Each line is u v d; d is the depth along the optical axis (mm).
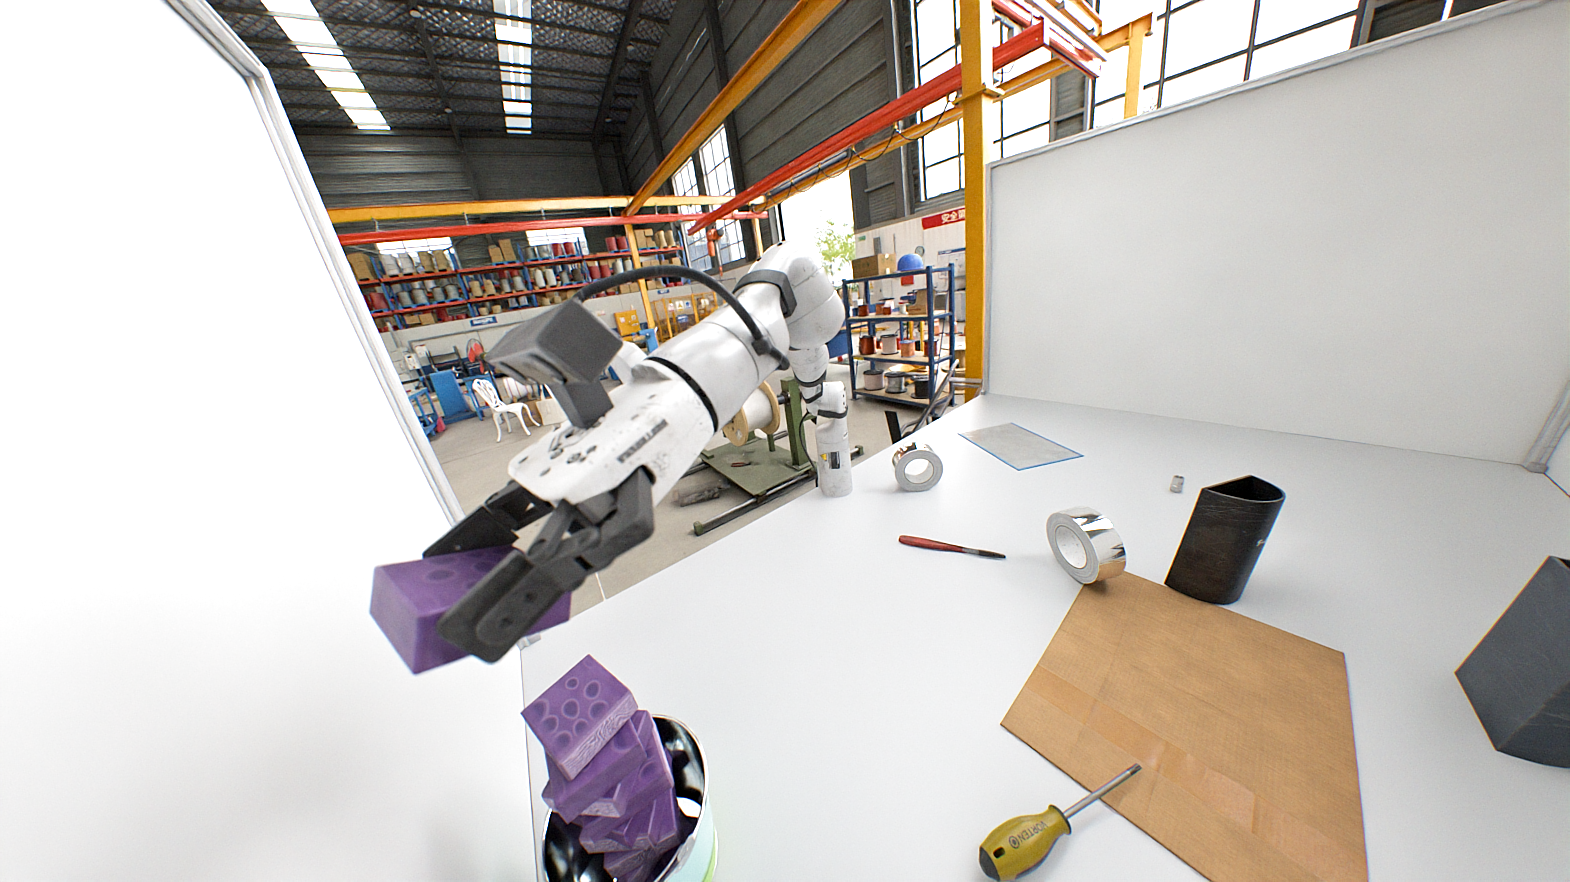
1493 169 611
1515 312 635
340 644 250
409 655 133
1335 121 744
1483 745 325
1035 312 1408
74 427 139
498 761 408
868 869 348
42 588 114
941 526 854
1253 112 835
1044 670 503
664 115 21237
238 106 346
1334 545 595
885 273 3686
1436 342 723
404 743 271
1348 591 514
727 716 521
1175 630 516
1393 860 276
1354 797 316
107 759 113
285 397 289
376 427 442
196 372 210
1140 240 1094
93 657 121
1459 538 551
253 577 202
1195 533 539
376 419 450
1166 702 433
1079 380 1356
